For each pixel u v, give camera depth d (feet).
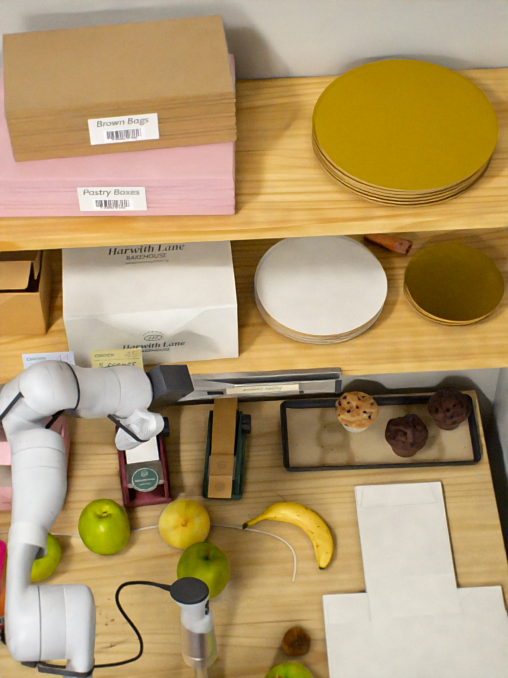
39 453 6.214
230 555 8.492
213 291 7.173
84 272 7.252
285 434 8.984
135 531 8.593
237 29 6.937
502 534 9.357
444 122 6.760
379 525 8.550
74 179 6.426
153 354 7.372
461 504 8.693
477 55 7.151
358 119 6.775
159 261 7.293
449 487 8.765
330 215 6.617
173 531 8.325
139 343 7.293
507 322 7.588
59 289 7.740
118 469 8.857
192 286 7.193
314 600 8.312
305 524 8.502
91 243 6.593
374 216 6.612
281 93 7.108
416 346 7.495
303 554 8.493
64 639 5.870
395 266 7.825
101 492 8.758
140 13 6.830
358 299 7.515
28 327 7.505
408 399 9.120
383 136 6.706
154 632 8.196
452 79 6.937
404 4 6.880
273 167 6.803
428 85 6.912
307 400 9.093
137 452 8.578
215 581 8.111
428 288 7.597
